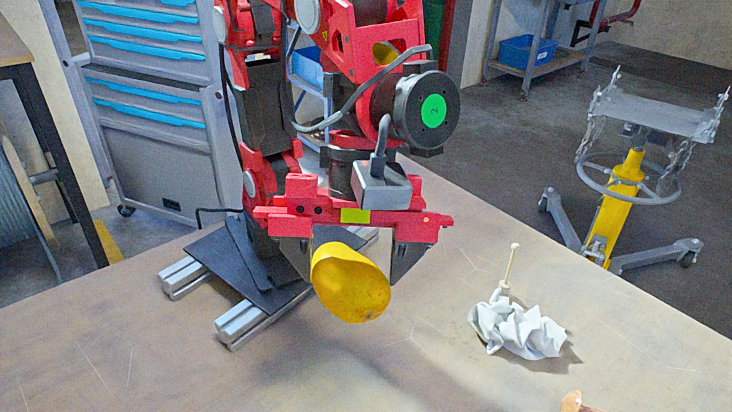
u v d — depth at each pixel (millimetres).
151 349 679
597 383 651
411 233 463
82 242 2059
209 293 773
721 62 4316
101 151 2392
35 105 1372
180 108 1703
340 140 434
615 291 801
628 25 4810
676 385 652
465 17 3430
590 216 2319
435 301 771
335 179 447
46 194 2090
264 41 589
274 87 630
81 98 2220
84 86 1830
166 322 721
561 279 822
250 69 601
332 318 736
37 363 655
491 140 2980
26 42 1791
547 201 2261
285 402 616
